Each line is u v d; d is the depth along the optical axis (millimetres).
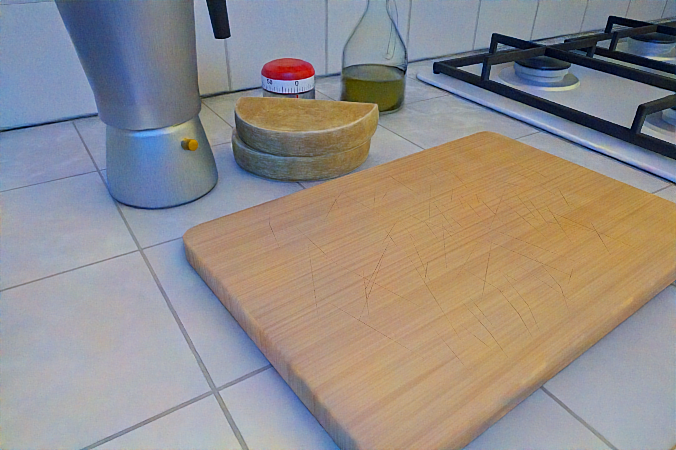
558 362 270
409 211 386
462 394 243
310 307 293
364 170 444
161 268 354
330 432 241
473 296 304
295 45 696
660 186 472
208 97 657
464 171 445
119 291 333
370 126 463
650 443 246
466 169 449
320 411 243
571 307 297
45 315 313
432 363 259
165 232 392
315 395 243
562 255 341
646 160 503
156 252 370
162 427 248
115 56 355
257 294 302
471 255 339
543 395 269
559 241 355
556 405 264
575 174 444
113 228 396
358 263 330
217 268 323
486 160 465
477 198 405
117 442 241
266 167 460
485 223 374
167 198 416
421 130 576
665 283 337
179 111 395
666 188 468
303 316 287
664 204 402
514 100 648
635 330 311
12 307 318
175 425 249
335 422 232
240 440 243
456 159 466
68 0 332
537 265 331
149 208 421
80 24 343
